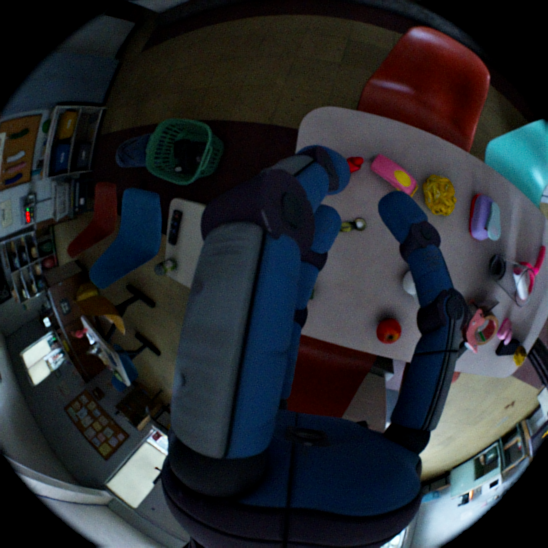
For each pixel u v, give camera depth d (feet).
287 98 2.955
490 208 0.774
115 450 6.748
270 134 3.411
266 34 2.142
